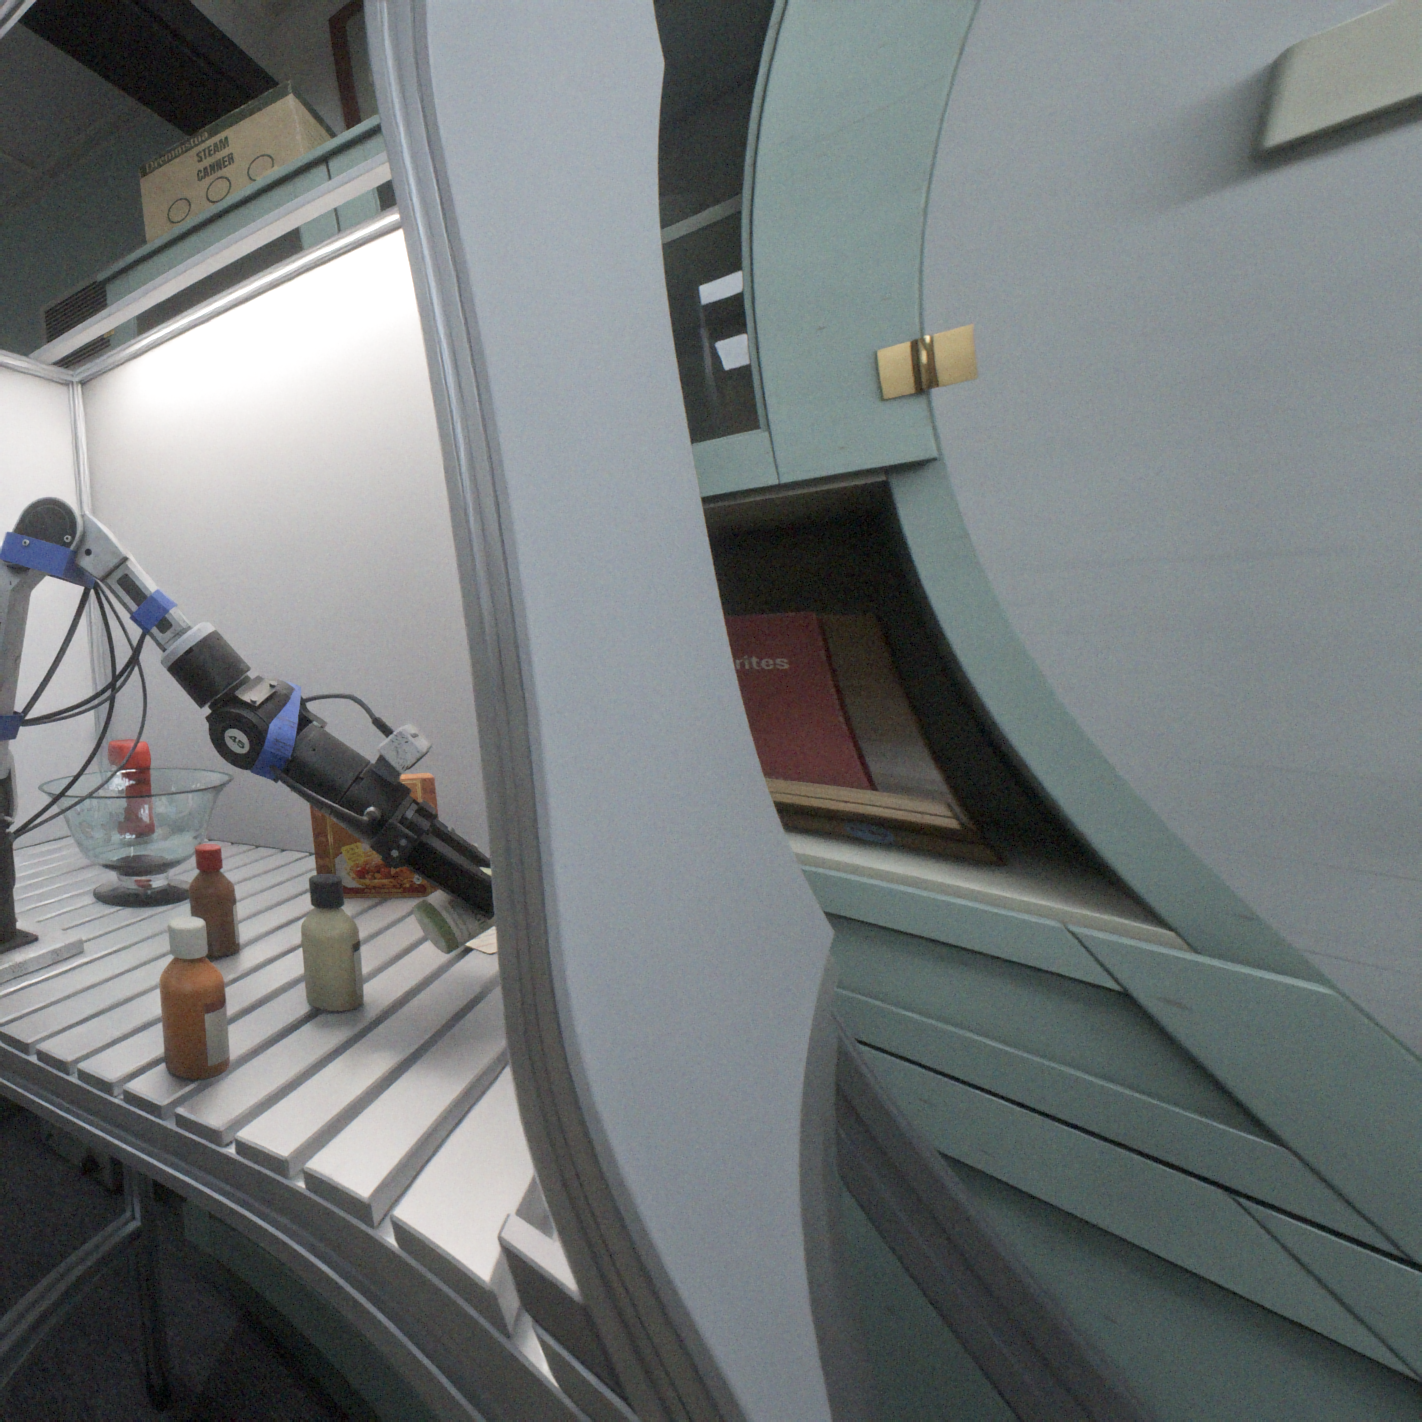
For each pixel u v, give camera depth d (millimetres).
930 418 748
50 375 1327
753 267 801
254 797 1081
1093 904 747
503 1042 462
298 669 1031
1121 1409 616
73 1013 571
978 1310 634
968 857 823
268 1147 379
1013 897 734
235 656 648
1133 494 968
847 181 780
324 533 1005
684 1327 271
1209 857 959
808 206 789
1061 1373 622
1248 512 951
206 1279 1311
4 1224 1467
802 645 896
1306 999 691
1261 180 976
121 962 670
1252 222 972
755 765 652
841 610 1023
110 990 610
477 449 310
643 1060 315
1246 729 949
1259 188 975
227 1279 1290
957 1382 794
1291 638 943
